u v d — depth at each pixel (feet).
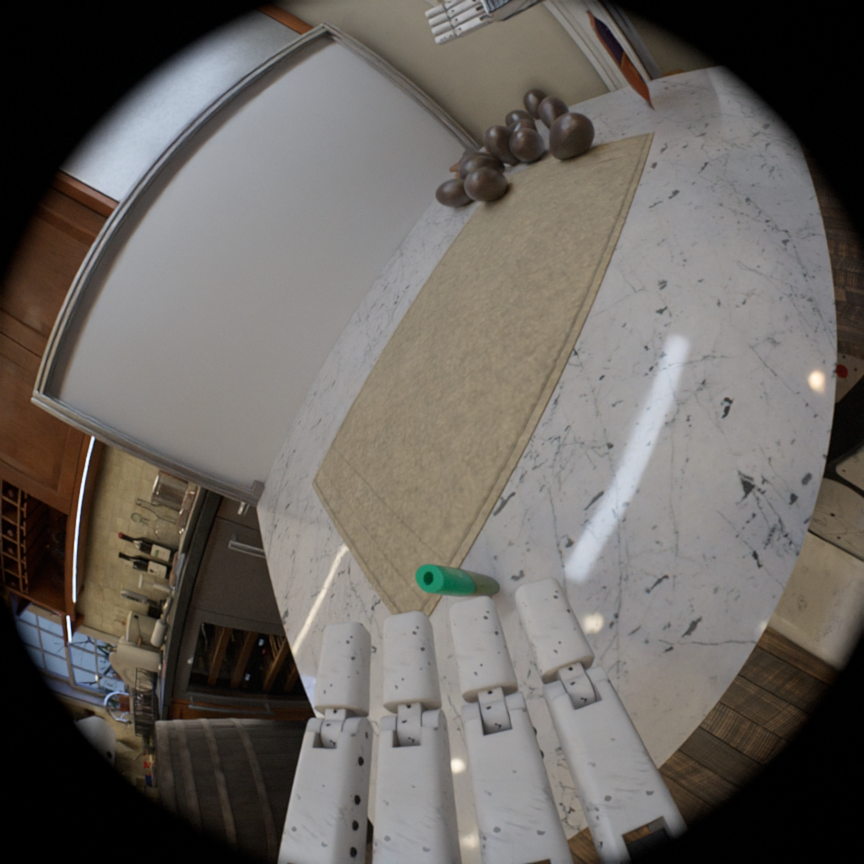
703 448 0.491
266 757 2.088
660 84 0.933
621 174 0.913
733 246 0.528
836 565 0.705
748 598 0.332
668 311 0.637
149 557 3.709
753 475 0.401
